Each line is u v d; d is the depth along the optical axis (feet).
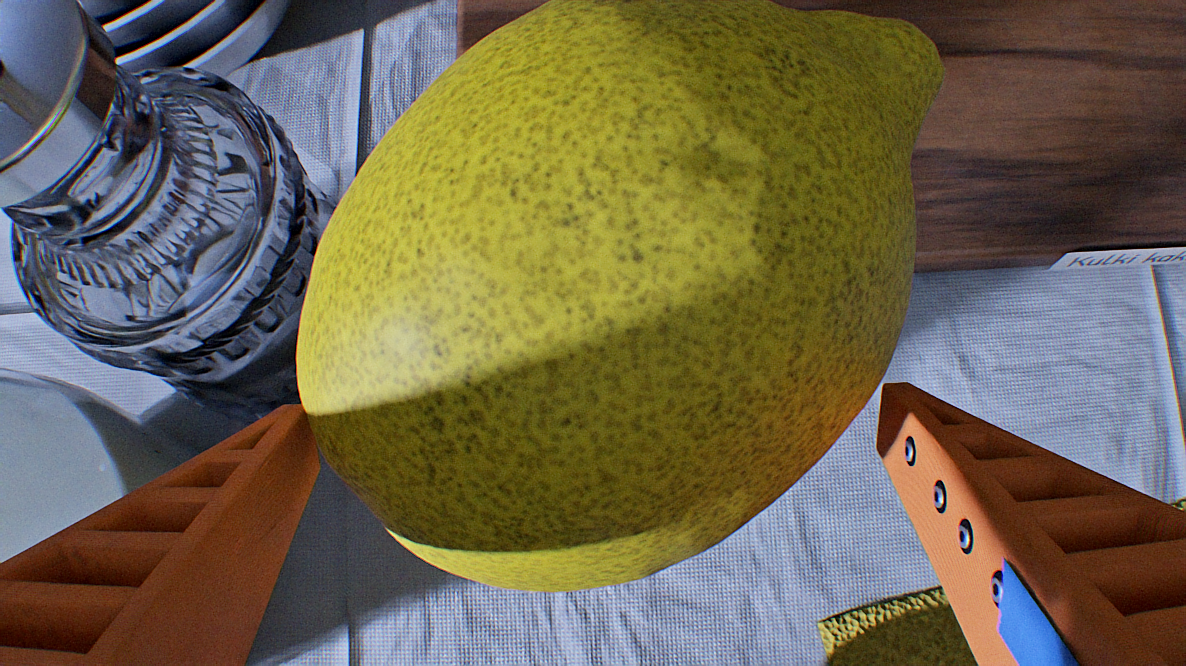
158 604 0.258
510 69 0.342
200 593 0.289
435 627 0.953
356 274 0.341
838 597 0.943
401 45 1.151
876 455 0.982
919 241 0.992
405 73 1.139
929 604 0.930
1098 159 1.010
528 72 0.335
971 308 1.022
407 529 0.367
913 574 0.945
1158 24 1.059
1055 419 0.982
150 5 0.826
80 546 0.290
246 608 0.328
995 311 1.020
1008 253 0.987
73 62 0.521
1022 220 0.993
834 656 0.921
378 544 0.980
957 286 1.030
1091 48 1.051
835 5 1.079
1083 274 1.027
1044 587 0.263
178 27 0.879
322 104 1.133
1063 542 0.298
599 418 0.318
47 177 0.536
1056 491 0.332
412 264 0.323
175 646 0.266
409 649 0.947
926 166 1.016
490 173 0.319
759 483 0.365
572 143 0.315
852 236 0.333
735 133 0.319
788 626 0.937
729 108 0.321
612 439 0.321
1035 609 0.266
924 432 0.373
